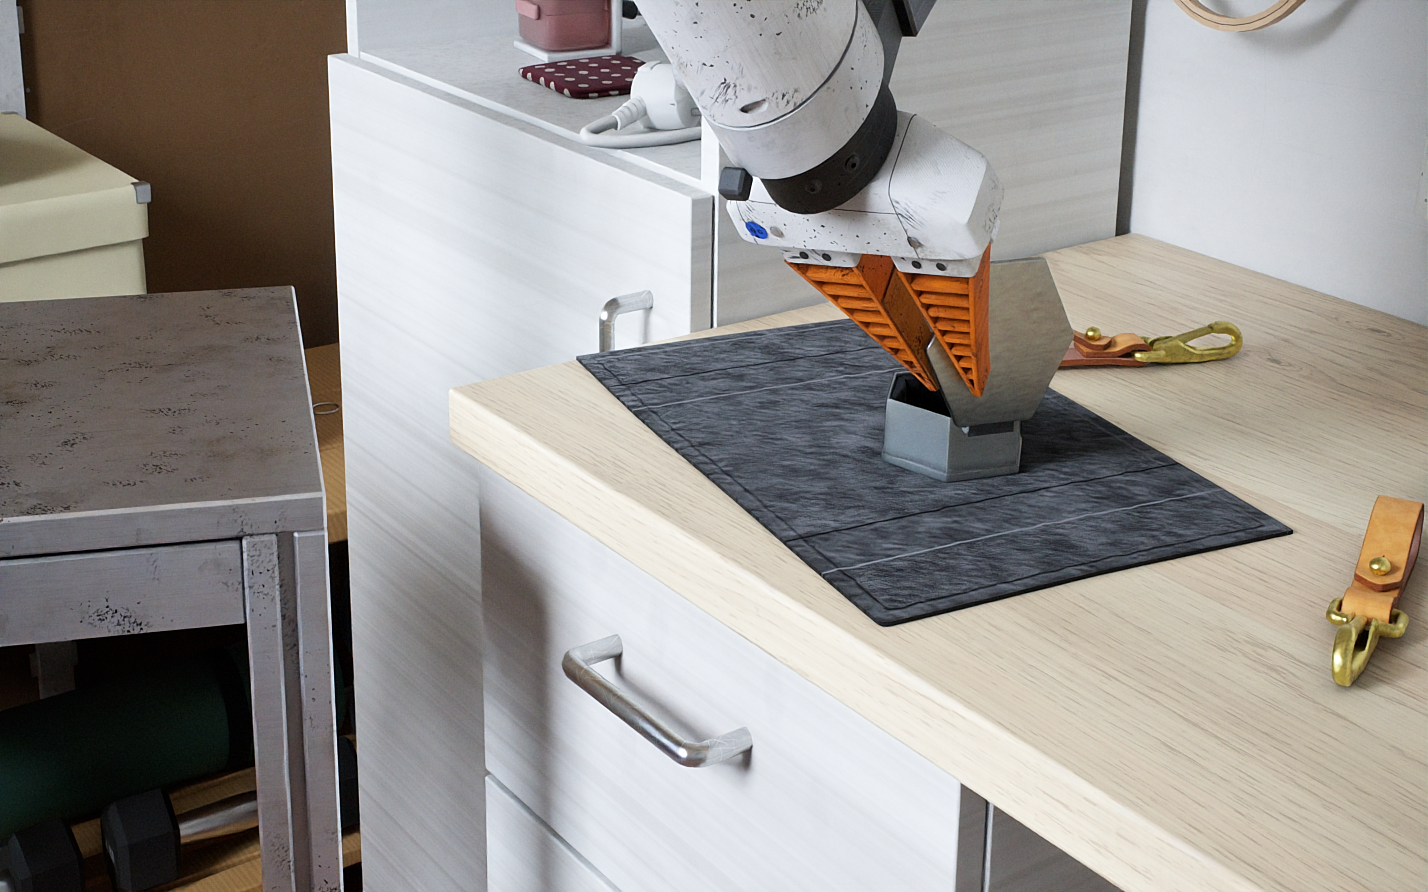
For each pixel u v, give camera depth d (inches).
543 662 42.25
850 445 39.75
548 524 41.11
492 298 54.61
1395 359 45.49
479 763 59.90
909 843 32.72
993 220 32.48
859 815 33.75
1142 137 54.56
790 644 33.81
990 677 31.25
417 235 57.75
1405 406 42.69
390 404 61.06
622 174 48.20
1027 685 31.03
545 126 52.43
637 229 48.04
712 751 35.60
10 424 39.44
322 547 36.82
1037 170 52.53
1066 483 38.27
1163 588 34.29
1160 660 31.86
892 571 34.55
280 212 85.82
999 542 35.72
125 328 44.94
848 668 32.56
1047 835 29.18
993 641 32.38
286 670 37.63
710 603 35.67
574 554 40.41
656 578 37.08
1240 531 36.32
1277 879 26.25
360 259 61.19
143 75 80.76
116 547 36.15
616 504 37.82
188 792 80.96
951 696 30.68
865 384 43.19
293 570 37.10
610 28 60.37
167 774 79.23
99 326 45.04
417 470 60.23
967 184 32.10
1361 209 49.08
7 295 63.28
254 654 37.09
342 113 60.61
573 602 40.76
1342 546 36.00
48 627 36.08
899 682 31.51
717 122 30.87
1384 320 48.12
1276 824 27.48
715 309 47.16
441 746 61.94
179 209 83.05
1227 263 52.35
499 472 41.53
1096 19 52.50
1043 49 51.59
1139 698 30.70
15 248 62.90
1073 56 52.31
